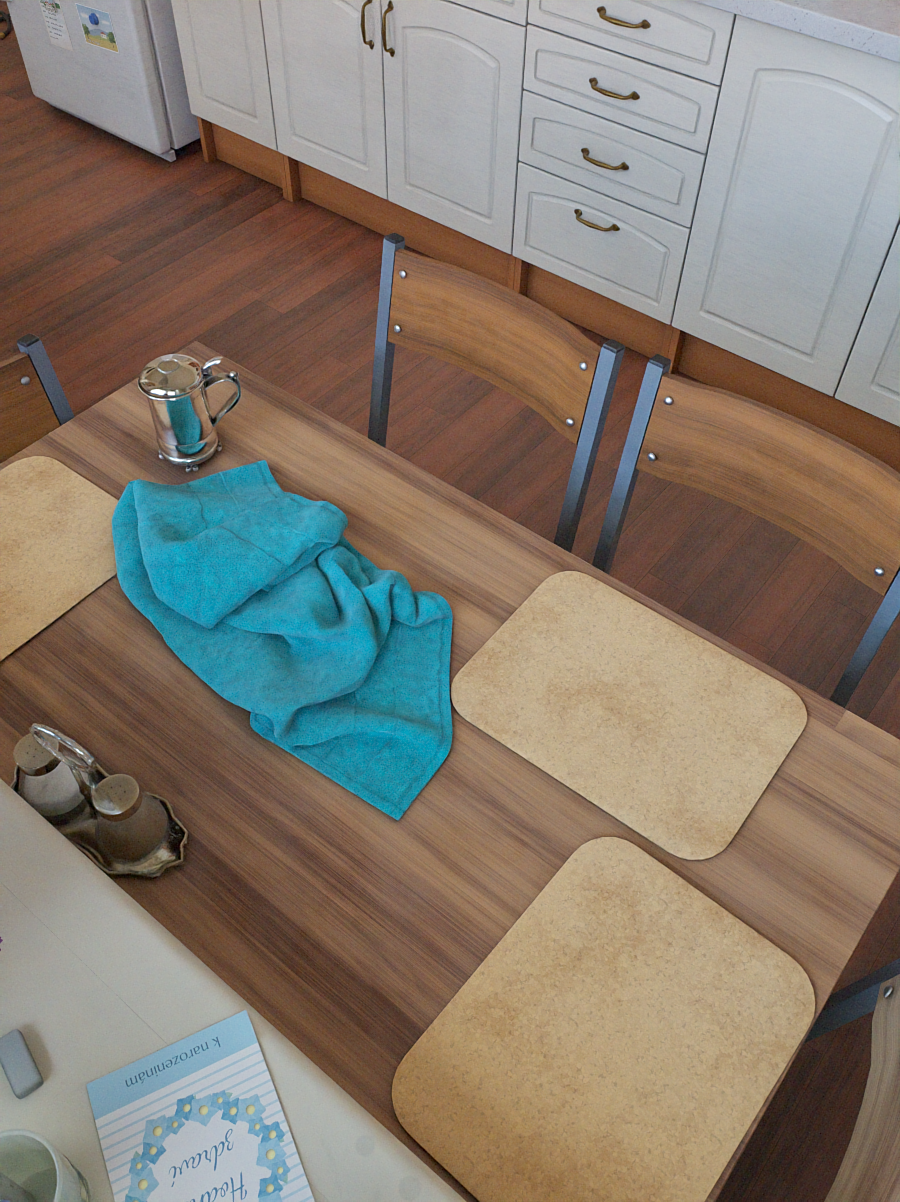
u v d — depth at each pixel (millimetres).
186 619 1026
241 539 1029
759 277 2143
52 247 2811
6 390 1218
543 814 904
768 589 2059
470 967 817
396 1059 772
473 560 1093
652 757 938
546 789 919
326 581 1033
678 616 1048
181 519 1066
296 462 1186
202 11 2709
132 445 1201
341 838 887
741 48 1884
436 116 2426
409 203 2653
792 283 2104
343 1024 788
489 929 837
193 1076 682
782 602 2038
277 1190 640
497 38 2195
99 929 747
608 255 2354
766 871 872
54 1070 685
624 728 958
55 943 740
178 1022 706
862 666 1224
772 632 1990
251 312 2632
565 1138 737
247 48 2692
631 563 2099
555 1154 730
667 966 816
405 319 1415
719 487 1257
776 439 1183
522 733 953
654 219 2219
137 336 2562
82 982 722
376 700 973
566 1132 739
